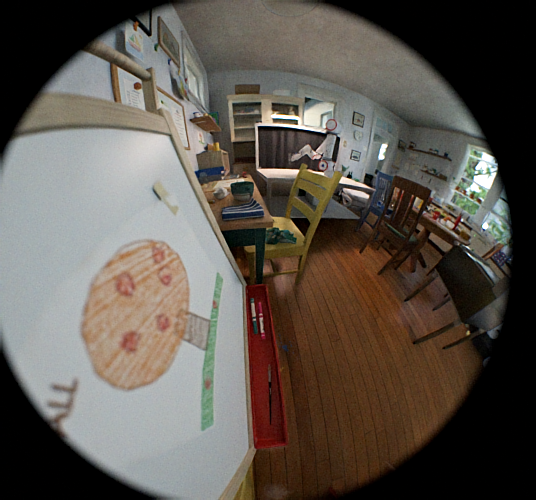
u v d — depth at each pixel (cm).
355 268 110.6
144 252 10.0
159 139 12.8
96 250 5.5
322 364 55.5
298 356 62.2
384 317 66.9
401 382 26.9
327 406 35.3
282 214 157.1
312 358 59.7
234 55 59.3
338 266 115.2
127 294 7.3
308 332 73.2
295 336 72.4
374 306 76.5
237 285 40.9
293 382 50.6
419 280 80.6
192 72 66.8
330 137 79.1
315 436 23.0
